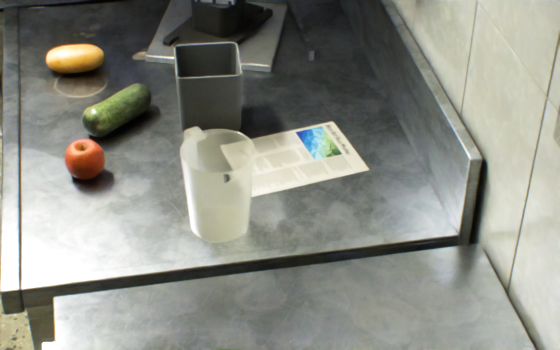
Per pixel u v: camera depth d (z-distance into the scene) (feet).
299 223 5.305
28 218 5.315
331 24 6.897
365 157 5.751
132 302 4.757
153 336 4.593
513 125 4.582
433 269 4.950
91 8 7.034
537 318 4.560
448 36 5.286
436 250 5.056
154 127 5.955
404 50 5.770
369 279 4.892
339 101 6.182
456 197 5.182
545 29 4.150
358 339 4.591
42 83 6.303
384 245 5.155
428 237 5.191
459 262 4.991
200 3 6.512
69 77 6.359
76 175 5.502
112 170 5.636
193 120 5.821
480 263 4.986
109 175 5.601
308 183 5.561
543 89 4.229
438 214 5.372
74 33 6.772
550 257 4.351
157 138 5.871
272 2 7.125
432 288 4.849
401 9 6.030
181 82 5.652
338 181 5.580
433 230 5.233
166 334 4.604
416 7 5.751
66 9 7.019
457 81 5.228
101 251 5.125
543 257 4.422
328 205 5.421
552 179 4.246
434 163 5.468
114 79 6.346
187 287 4.838
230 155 5.749
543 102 4.246
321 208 5.401
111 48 6.630
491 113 4.825
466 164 4.984
